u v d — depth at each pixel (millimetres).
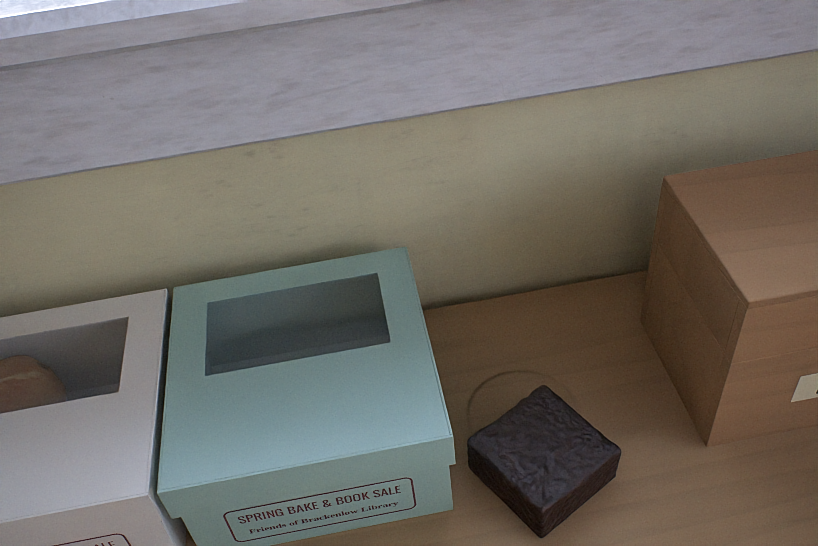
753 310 368
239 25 350
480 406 477
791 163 434
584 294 537
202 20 346
